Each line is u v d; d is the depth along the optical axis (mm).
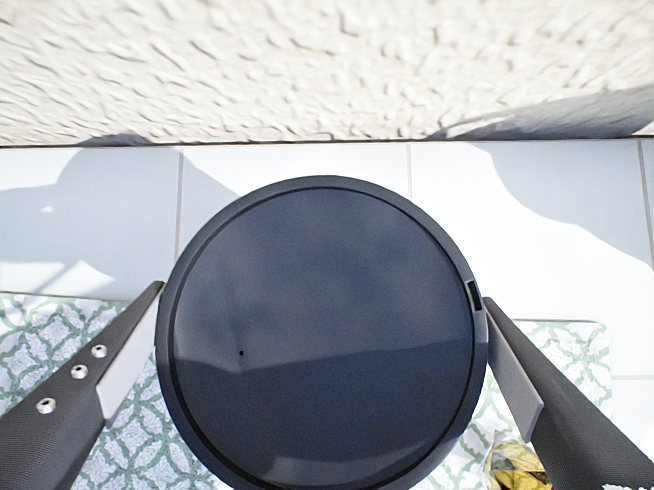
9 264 276
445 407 115
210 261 126
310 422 118
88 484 250
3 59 207
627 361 260
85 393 88
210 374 121
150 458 252
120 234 278
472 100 252
